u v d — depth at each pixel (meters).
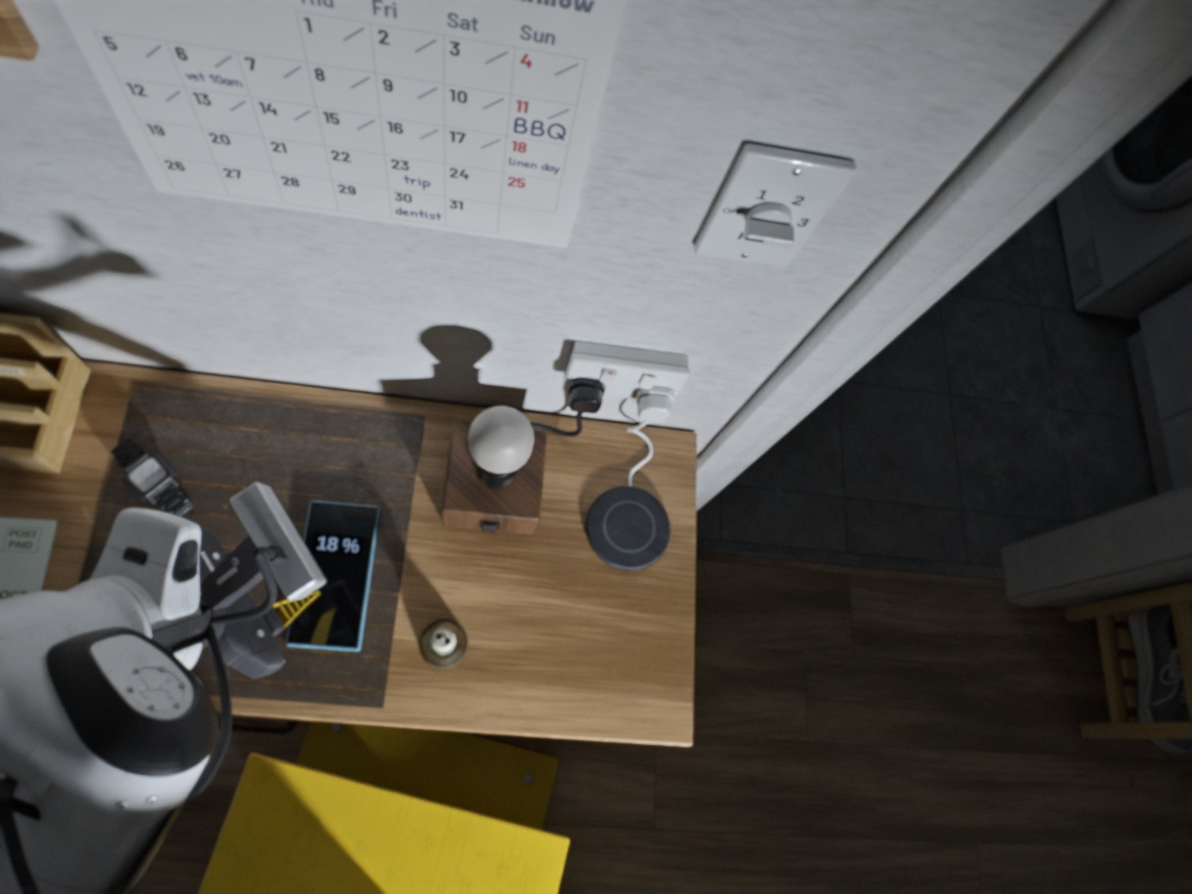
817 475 1.840
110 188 0.571
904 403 1.944
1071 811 1.666
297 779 0.793
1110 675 1.669
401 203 0.560
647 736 0.817
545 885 0.796
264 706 0.770
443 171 0.524
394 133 0.493
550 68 0.437
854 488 1.843
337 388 0.898
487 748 1.518
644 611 0.861
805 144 0.487
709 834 1.539
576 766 1.544
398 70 0.444
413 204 0.560
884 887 1.556
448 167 0.520
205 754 0.476
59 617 0.488
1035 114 0.430
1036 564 1.726
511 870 0.796
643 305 0.683
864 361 0.731
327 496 0.847
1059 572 1.654
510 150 0.501
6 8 0.410
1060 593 1.670
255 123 0.491
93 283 0.704
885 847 1.582
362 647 0.801
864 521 1.819
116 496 0.812
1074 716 1.739
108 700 0.445
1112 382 2.070
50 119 0.505
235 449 0.848
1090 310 2.104
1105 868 1.636
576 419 0.839
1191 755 1.751
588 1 0.394
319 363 0.837
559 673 0.825
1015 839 1.627
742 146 0.492
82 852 0.448
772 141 0.486
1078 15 0.387
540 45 0.422
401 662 0.804
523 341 0.761
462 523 0.835
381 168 0.525
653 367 0.752
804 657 1.689
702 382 0.822
